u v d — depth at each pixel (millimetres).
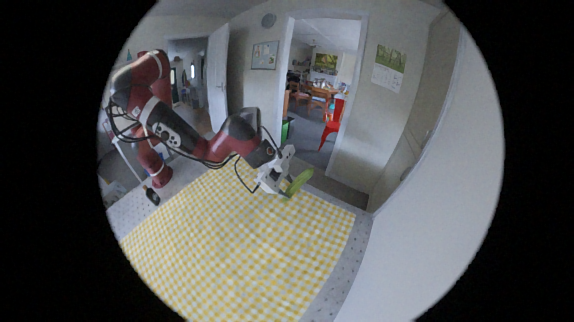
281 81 1471
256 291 212
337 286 252
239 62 1615
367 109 1092
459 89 116
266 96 1667
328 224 497
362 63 895
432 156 242
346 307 156
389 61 736
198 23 804
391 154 1118
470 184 70
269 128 1917
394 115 955
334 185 1605
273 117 1752
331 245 410
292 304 188
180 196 426
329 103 4569
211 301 119
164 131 190
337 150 1468
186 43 1625
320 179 1668
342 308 162
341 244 413
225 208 475
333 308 171
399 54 641
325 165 1907
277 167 326
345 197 1456
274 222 478
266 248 372
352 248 395
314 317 143
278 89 1507
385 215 417
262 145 350
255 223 456
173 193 419
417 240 154
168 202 363
